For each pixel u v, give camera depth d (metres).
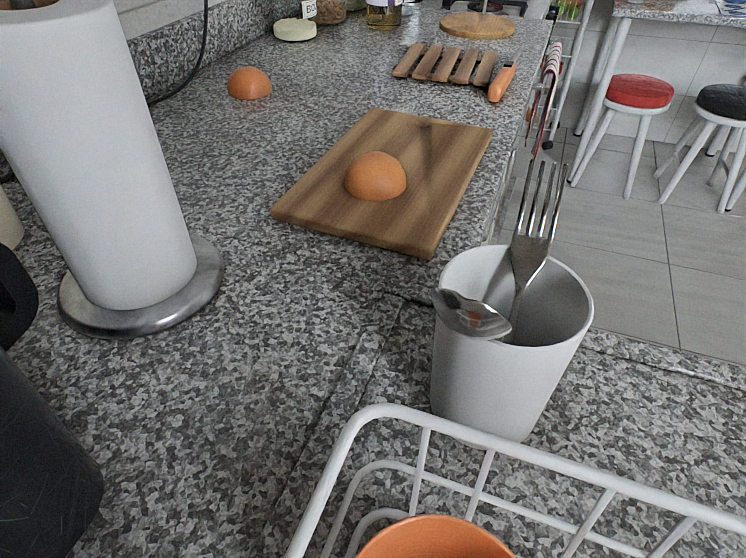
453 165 0.603
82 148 0.319
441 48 0.943
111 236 0.366
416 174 0.585
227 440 0.342
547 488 0.320
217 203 0.561
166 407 0.361
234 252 0.496
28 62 0.280
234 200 0.567
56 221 0.355
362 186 0.536
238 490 0.316
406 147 0.636
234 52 0.949
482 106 0.776
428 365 0.392
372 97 0.797
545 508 0.310
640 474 0.328
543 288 0.322
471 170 0.596
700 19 1.727
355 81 0.848
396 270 0.478
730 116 1.890
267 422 0.352
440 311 0.235
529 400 0.291
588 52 2.489
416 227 0.505
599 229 2.045
